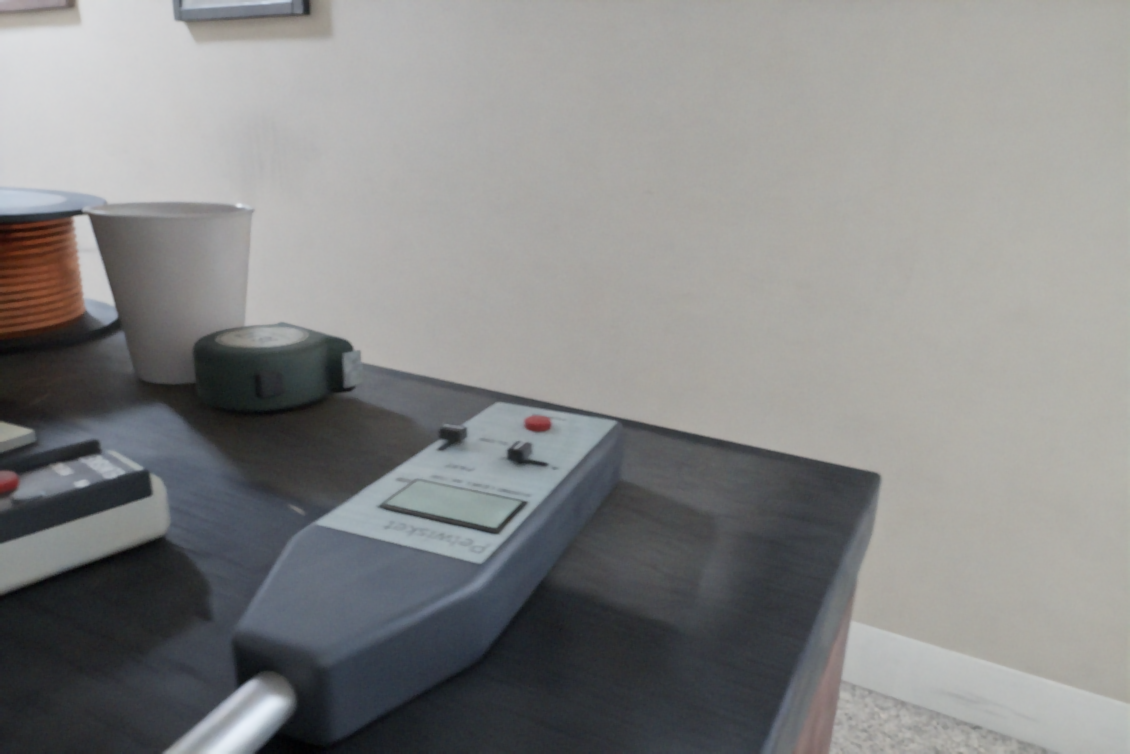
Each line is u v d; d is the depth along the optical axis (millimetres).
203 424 397
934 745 1363
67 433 378
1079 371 1219
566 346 1667
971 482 1336
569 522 281
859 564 337
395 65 1710
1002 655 1379
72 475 273
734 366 1494
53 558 252
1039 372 1246
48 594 248
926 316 1308
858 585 1477
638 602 256
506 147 1623
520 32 1546
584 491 293
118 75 2170
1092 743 1326
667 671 223
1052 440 1260
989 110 1195
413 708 205
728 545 295
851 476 363
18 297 513
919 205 1273
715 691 215
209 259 437
